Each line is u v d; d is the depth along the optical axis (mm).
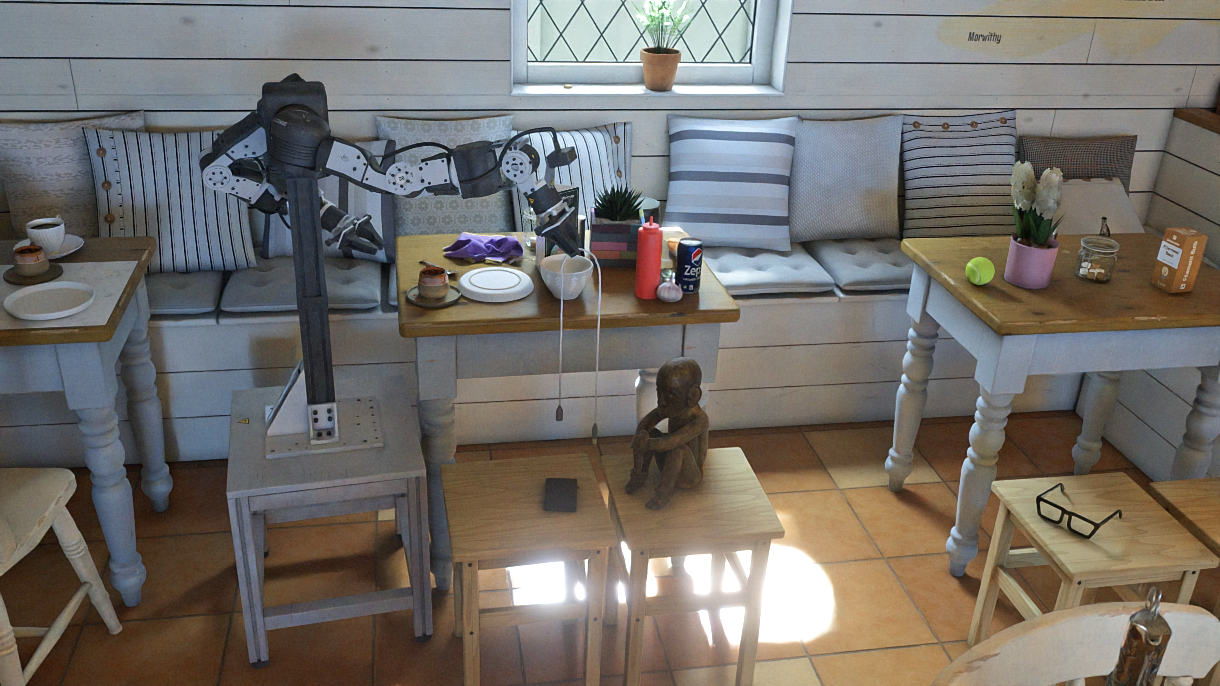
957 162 3531
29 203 3030
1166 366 2602
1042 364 2532
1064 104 3660
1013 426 3537
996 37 3508
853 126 3462
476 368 2397
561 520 2189
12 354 2225
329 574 2706
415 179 1930
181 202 3022
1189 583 2205
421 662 2440
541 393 3253
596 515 2210
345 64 3177
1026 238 2598
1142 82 3676
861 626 2614
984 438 2604
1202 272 2750
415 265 2568
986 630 2525
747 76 3549
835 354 3383
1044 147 3626
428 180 1928
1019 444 3433
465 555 2079
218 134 2262
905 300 3342
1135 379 3324
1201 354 2605
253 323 2977
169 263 3037
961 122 3606
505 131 3273
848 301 3291
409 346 3106
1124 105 3703
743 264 3307
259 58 3132
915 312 2897
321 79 3184
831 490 3148
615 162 3385
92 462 2363
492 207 3290
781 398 3419
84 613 2539
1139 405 3311
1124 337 2540
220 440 3129
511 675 2415
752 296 3250
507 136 3282
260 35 3100
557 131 3382
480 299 2394
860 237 3571
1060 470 3302
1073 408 3652
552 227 1937
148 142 3015
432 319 2299
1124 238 2962
